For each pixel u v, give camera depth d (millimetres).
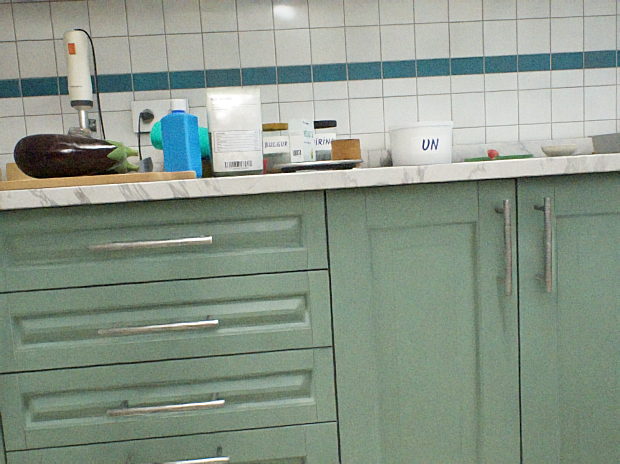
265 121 1439
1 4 1362
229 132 1099
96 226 877
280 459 943
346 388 936
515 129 1490
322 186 855
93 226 877
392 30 1438
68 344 896
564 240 942
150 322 900
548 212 883
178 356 909
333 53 1433
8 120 1393
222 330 915
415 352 939
